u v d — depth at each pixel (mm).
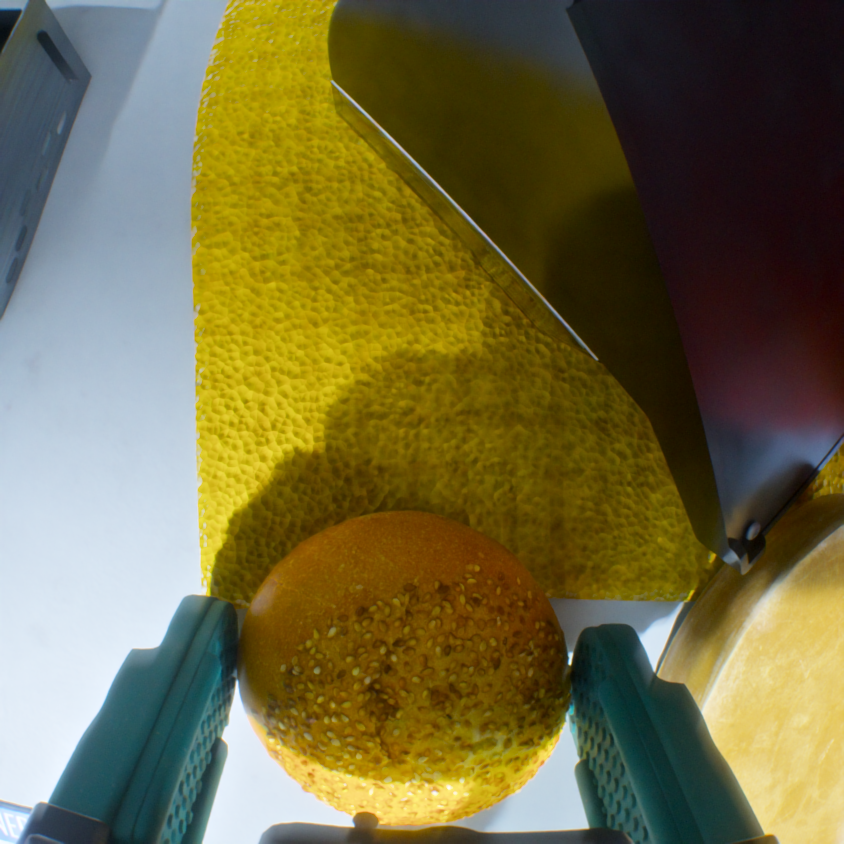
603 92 72
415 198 157
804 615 142
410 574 126
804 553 143
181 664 110
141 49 148
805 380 123
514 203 112
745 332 105
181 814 93
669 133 79
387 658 120
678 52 74
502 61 83
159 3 149
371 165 156
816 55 87
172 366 150
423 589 124
